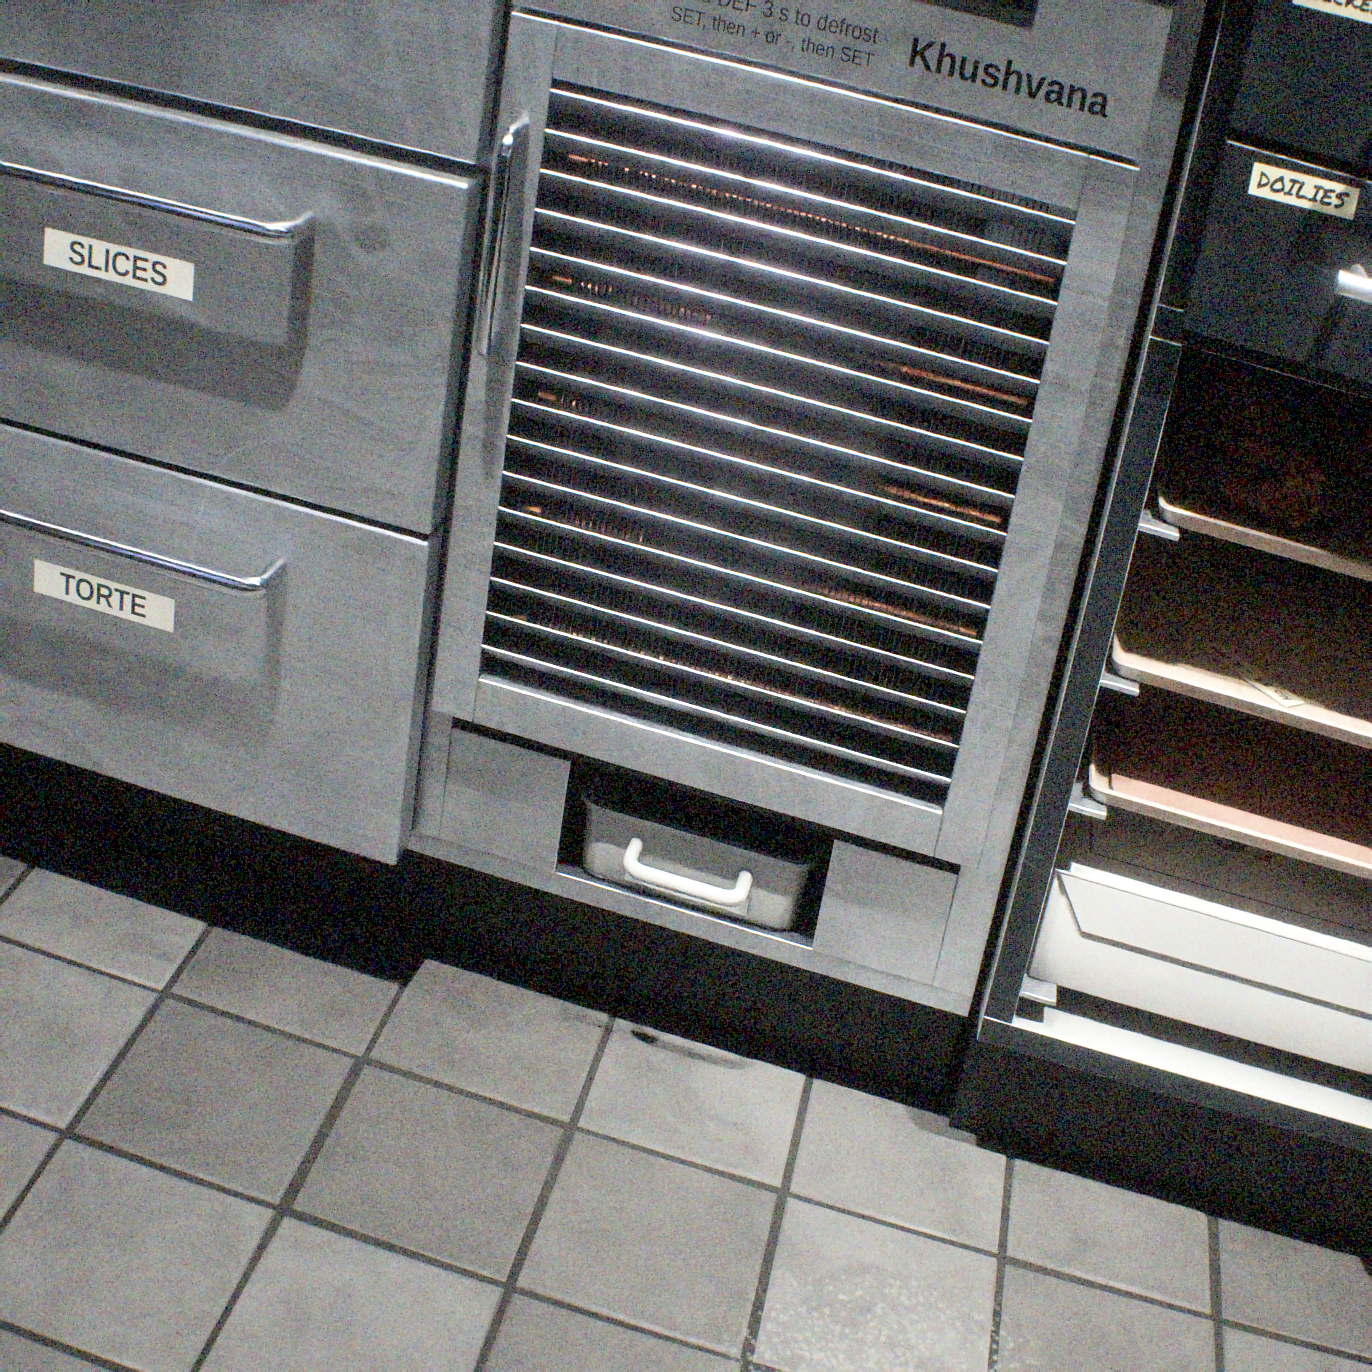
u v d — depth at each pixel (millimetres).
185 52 1190
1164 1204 1392
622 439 1247
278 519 1284
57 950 1402
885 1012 1433
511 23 1152
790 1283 1261
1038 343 1157
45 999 1353
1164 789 1286
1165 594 1356
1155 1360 1257
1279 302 1099
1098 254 1129
